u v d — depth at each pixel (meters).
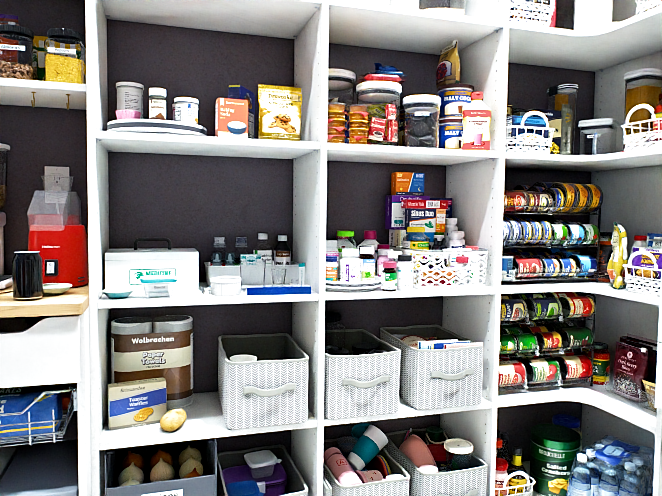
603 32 1.817
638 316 2.101
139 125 1.492
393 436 2.107
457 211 2.046
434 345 1.764
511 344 1.898
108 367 1.744
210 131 1.856
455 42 1.841
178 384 1.732
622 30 1.784
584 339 1.986
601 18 1.921
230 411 1.573
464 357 1.777
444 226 1.980
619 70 2.183
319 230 1.625
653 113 1.658
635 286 1.743
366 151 1.665
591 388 2.000
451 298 2.092
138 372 1.689
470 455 1.943
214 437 1.568
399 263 1.732
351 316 2.046
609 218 2.236
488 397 1.856
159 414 1.619
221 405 1.743
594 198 1.957
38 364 1.323
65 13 1.706
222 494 1.690
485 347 1.872
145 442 1.512
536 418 2.320
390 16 1.684
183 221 1.847
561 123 2.078
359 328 2.058
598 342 2.090
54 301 1.342
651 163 1.928
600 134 2.280
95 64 1.444
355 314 2.050
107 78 1.752
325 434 2.043
